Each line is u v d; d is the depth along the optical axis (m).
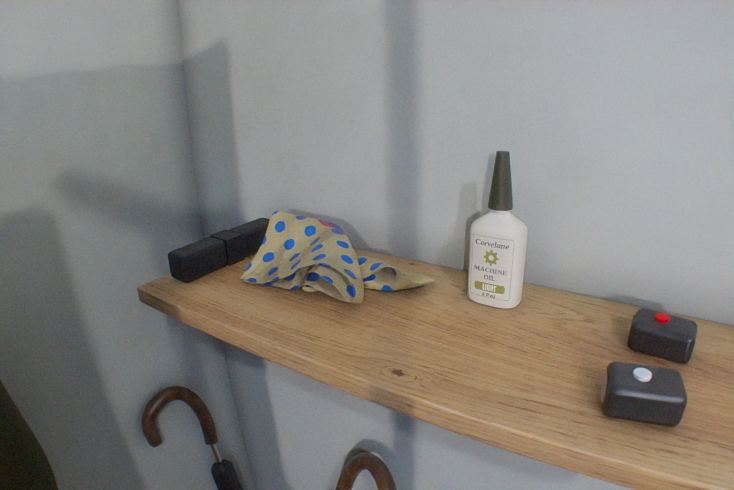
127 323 0.651
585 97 0.378
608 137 0.379
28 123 0.477
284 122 0.575
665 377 0.262
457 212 0.486
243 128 0.618
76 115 0.528
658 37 0.327
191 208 0.719
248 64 0.576
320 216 0.592
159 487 0.738
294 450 0.814
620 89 0.359
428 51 0.443
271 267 0.488
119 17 0.543
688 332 0.309
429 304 0.429
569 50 0.372
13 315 0.499
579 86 0.378
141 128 0.615
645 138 0.361
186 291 0.466
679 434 0.247
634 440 0.248
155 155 0.644
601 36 0.353
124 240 0.626
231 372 0.841
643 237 0.389
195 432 0.798
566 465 0.254
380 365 0.339
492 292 0.413
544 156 0.417
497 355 0.346
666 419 0.251
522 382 0.312
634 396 0.255
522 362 0.335
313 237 0.493
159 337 0.705
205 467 0.830
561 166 0.411
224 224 0.707
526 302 0.425
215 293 0.461
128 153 0.606
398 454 0.662
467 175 0.466
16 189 0.480
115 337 0.636
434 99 0.458
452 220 0.492
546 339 0.363
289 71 0.544
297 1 0.504
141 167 0.628
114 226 0.608
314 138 0.557
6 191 0.470
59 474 0.572
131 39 0.567
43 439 0.548
